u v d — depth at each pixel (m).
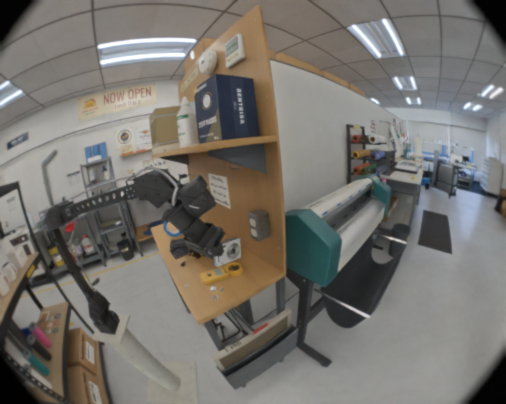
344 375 0.711
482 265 0.857
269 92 0.481
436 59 1.172
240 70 0.544
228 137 0.477
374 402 0.422
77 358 0.475
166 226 0.987
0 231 0.332
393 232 1.709
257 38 0.434
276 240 0.649
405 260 1.610
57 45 0.508
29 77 0.526
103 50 1.113
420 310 0.939
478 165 3.227
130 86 2.272
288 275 0.952
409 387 0.386
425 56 1.259
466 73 0.967
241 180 0.727
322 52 2.104
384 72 2.440
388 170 1.828
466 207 2.192
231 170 0.768
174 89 2.773
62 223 0.343
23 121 1.054
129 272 1.998
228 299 0.553
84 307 1.248
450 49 0.741
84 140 2.016
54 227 0.324
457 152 4.038
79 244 2.049
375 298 0.735
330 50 2.000
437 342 0.567
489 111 1.603
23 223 1.337
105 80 1.746
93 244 2.122
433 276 1.205
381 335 0.908
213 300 0.550
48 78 0.827
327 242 0.614
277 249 0.659
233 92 0.457
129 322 1.230
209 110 0.473
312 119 1.245
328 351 0.939
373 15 0.905
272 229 0.651
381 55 1.849
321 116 1.308
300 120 1.168
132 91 2.323
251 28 0.433
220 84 0.427
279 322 0.678
